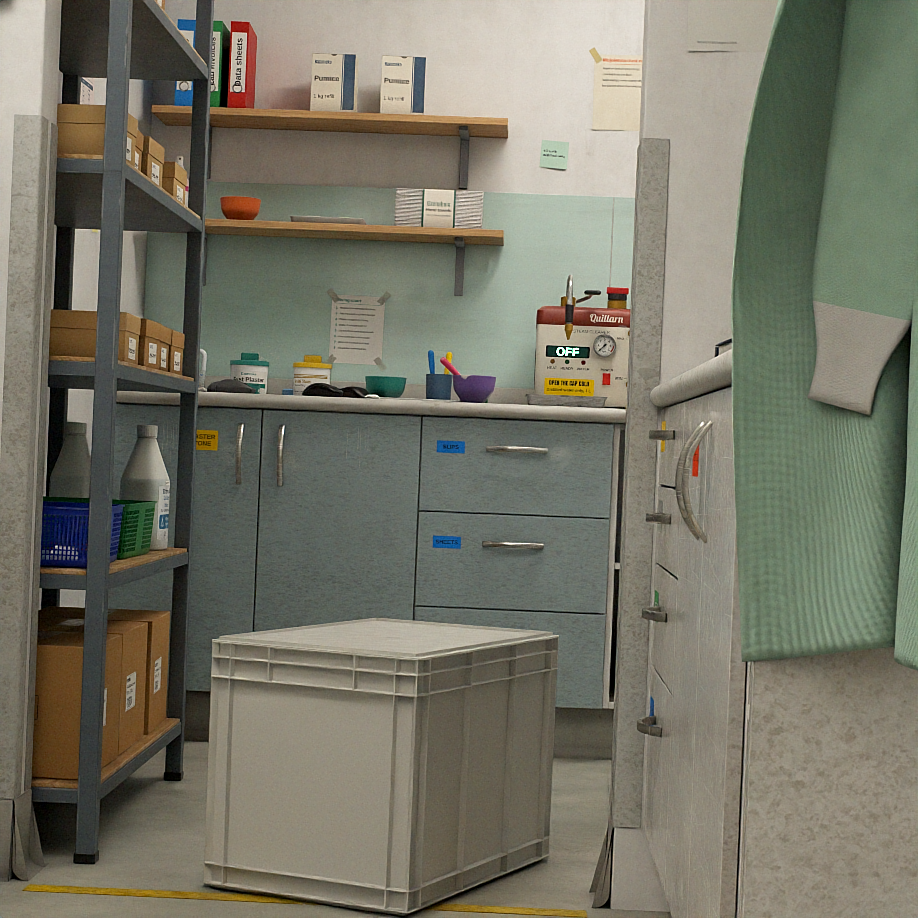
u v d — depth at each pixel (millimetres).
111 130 3604
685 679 2740
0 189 3449
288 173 5681
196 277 4529
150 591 5094
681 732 2768
